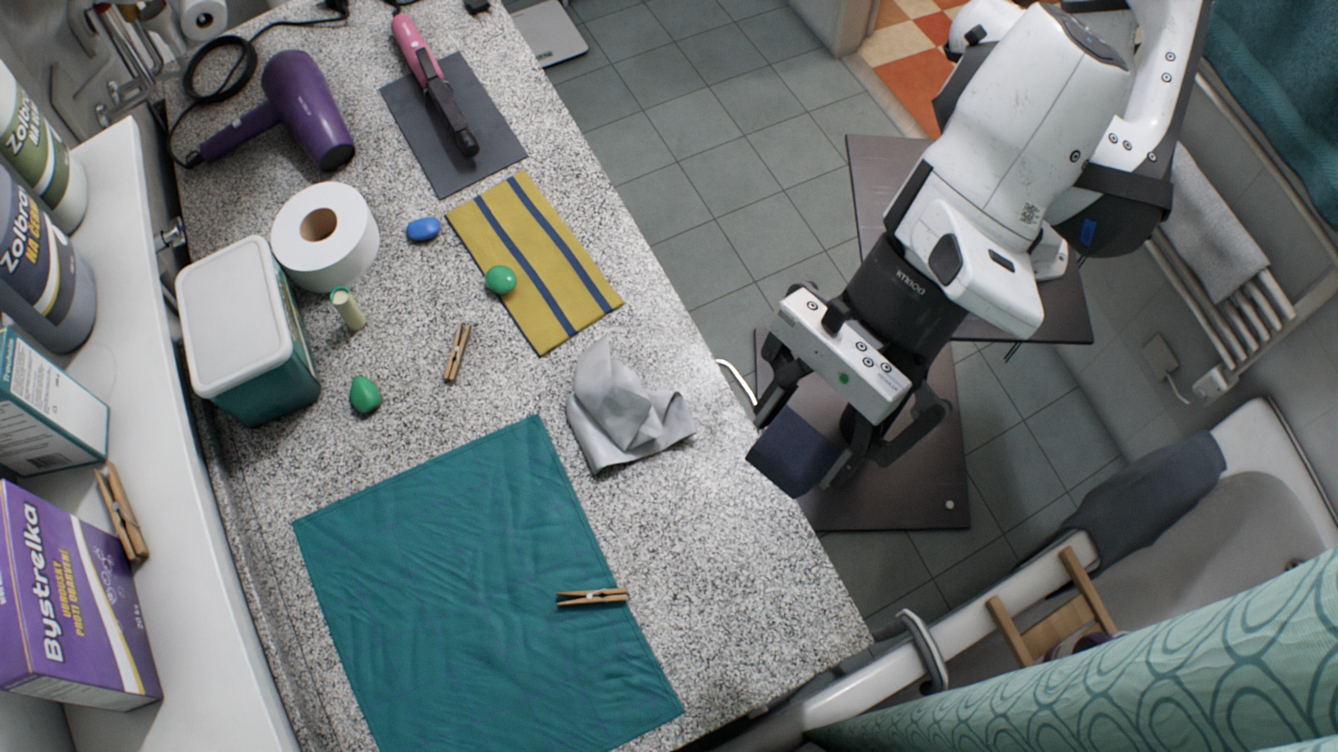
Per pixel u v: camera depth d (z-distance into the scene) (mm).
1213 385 1366
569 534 908
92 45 941
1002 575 1761
